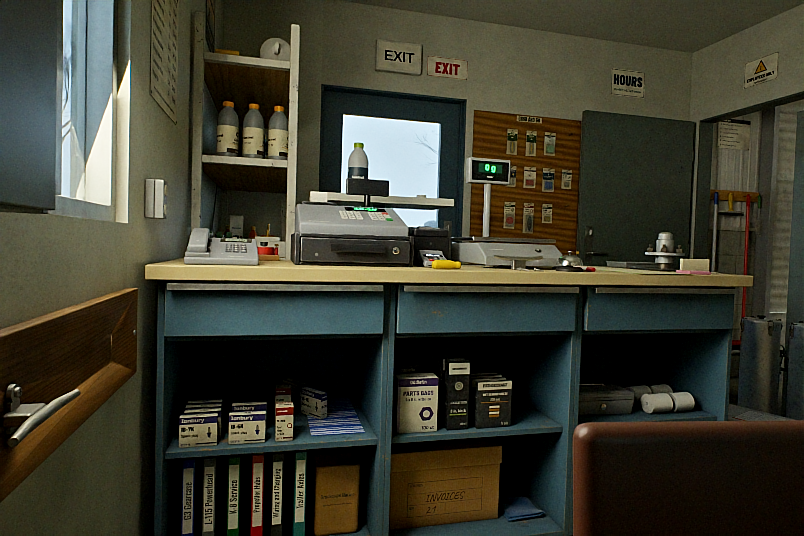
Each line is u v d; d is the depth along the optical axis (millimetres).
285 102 2577
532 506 1787
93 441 984
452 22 3521
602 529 452
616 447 459
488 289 1503
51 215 775
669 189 3876
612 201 3756
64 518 852
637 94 3904
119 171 1174
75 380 821
